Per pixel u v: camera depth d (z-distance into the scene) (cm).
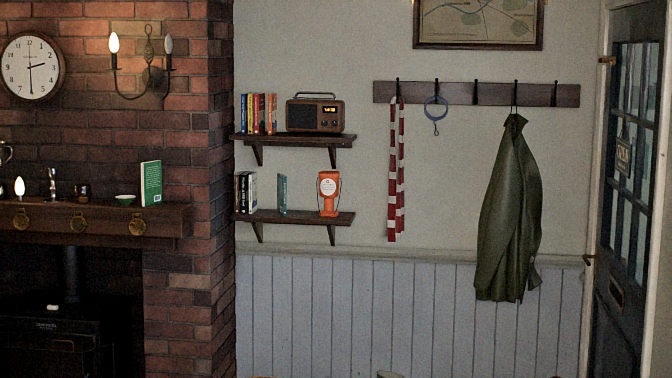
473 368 391.7
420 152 378.9
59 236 357.4
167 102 345.2
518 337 386.2
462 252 381.8
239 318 403.7
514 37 364.9
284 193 374.8
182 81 342.9
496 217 365.7
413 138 378.4
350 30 374.6
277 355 404.0
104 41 344.7
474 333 389.3
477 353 390.1
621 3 307.3
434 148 377.8
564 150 369.9
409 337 393.4
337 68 378.1
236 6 380.0
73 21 345.3
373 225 387.2
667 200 238.0
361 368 399.1
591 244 356.5
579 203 372.7
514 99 361.7
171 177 350.1
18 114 355.0
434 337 391.7
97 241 355.3
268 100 370.0
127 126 349.2
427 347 393.0
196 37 339.8
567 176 371.6
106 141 351.5
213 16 346.3
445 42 369.3
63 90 351.3
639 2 282.6
